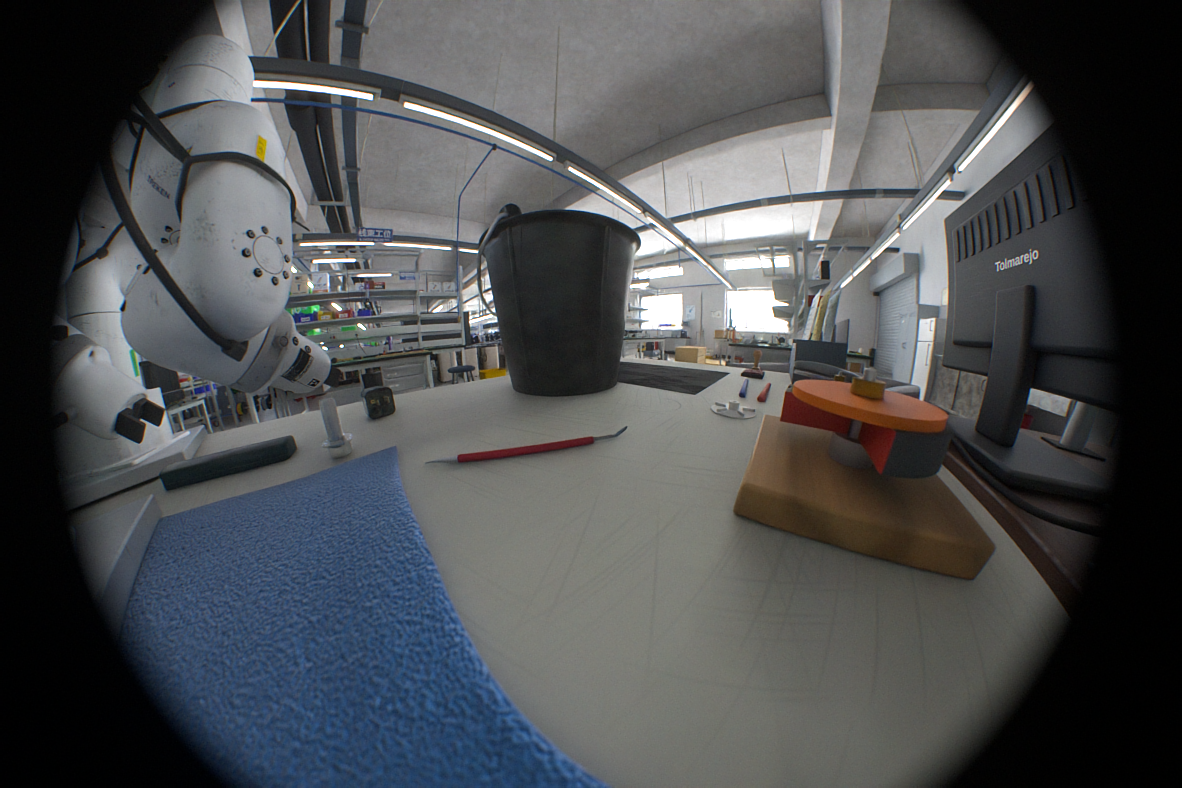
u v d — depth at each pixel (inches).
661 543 3.83
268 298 2.62
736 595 2.54
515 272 12.18
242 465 3.79
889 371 138.75
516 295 12.68
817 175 104.70
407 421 10.15
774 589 2.44
